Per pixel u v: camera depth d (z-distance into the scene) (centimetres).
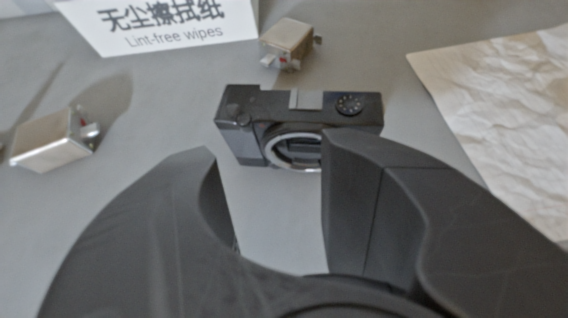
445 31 28.1
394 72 25.4
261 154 18.8
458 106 22.3
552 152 19.2
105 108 26.7
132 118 25.5
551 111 21.1
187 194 5.3
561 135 19.9
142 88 27.8
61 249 18.9
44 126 22.0
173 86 27.5
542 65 23.8
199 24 28.8
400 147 6.9
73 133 21.7
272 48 25.4
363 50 27.7
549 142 19.7
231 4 27.0
